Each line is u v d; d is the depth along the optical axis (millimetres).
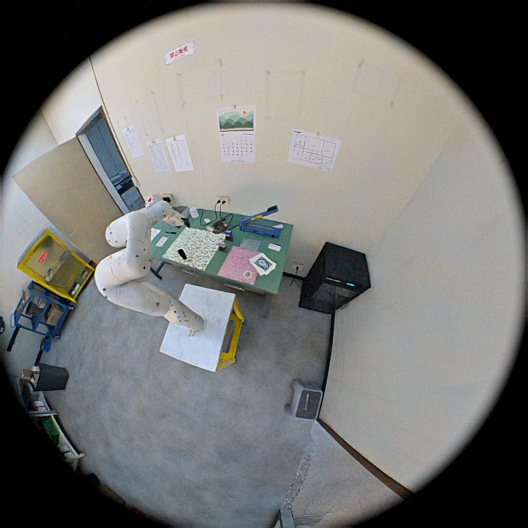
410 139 342
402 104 233
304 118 498
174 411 913
